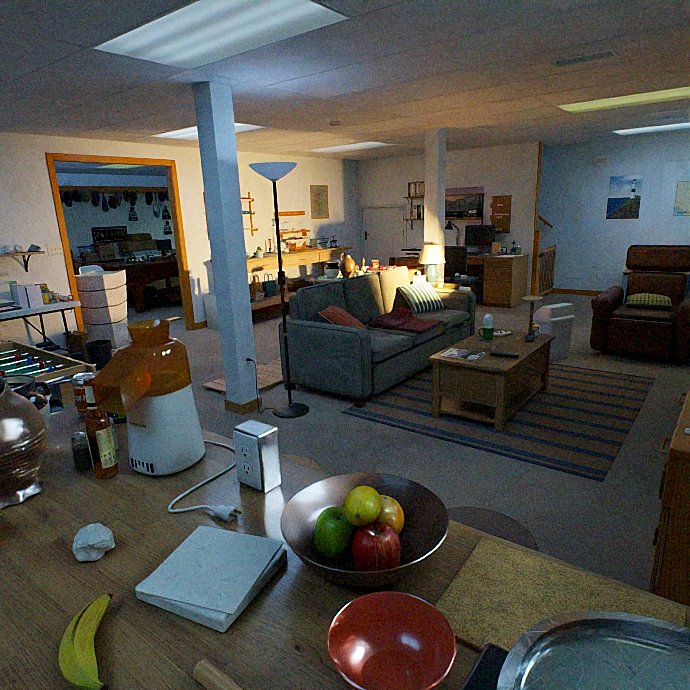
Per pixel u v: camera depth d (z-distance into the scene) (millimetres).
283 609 725
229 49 2653
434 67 3154
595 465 2927
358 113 4581
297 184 7996
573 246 8117
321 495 910
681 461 1236
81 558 832
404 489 910
